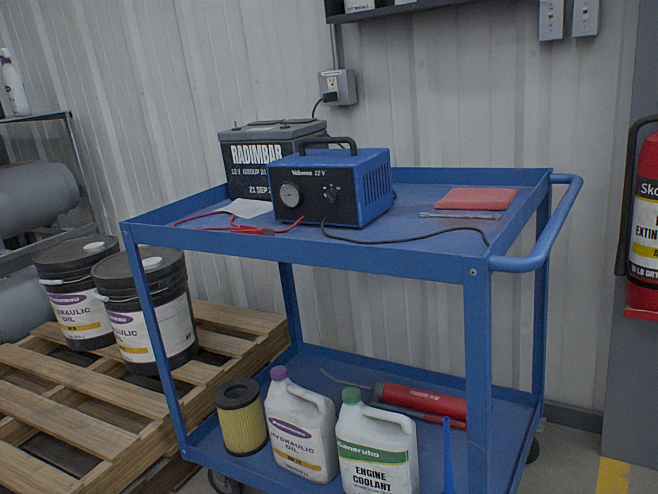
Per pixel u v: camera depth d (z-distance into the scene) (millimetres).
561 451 1558
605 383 1561
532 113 1379
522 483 1464
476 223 1084
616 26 1232
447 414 1482
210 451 1492
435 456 1374
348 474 1242
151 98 2121
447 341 1799
